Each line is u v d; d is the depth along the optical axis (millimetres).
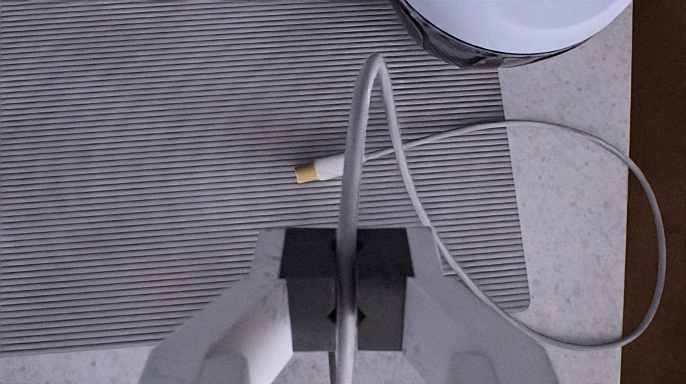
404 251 93
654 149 442
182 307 257
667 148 433
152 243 262
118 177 267
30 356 253
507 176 277
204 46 282
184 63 280
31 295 255
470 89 285
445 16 214
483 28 210
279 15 287
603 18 212
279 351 91
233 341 77
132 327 255
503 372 68
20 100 272
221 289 260
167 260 261
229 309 80
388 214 271
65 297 255
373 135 278
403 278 87
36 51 277
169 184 268
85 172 267
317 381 258
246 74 280
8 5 281
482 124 278
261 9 287
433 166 276
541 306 270
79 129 271
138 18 283
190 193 268
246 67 281
